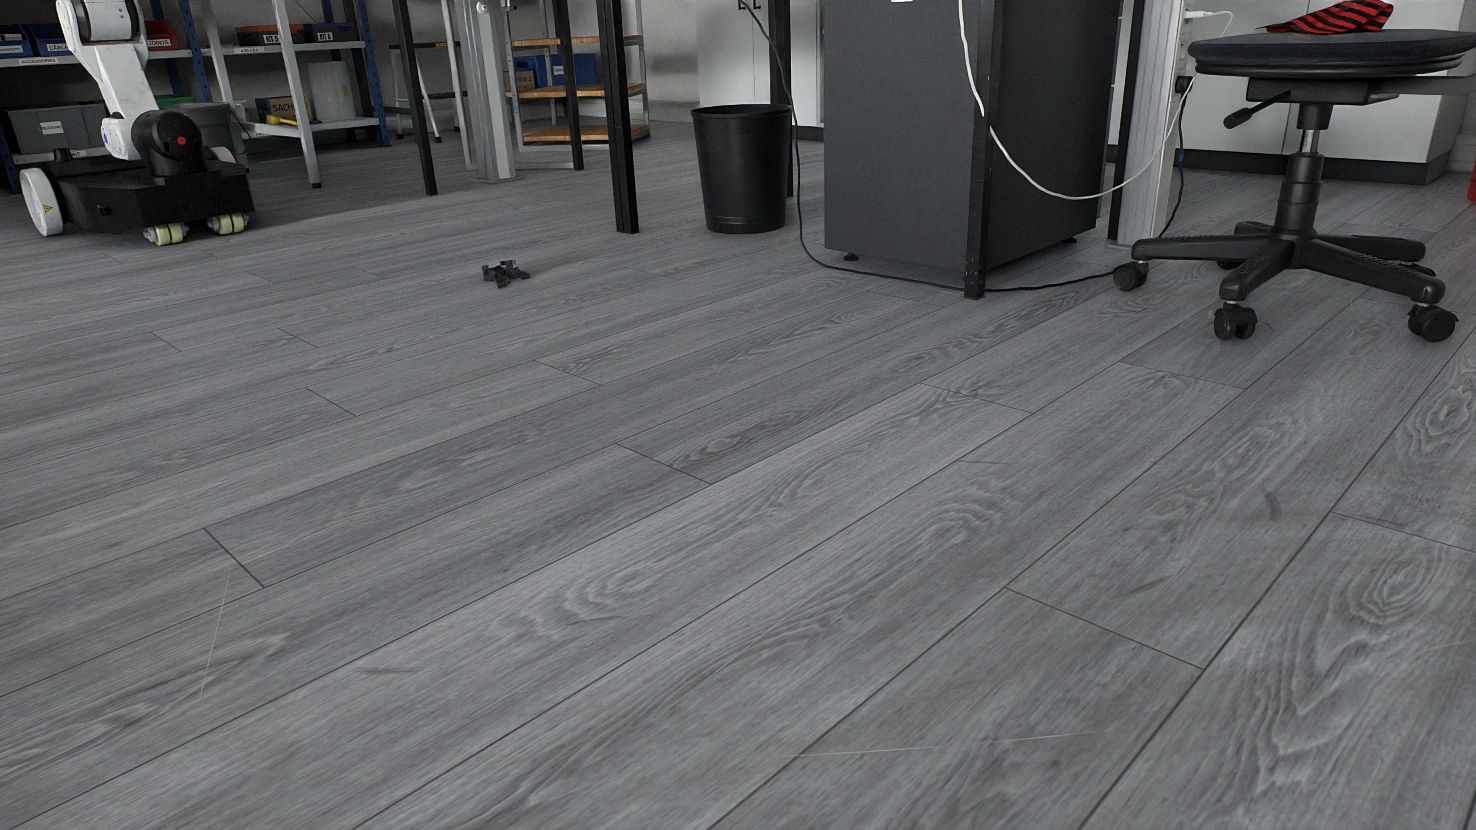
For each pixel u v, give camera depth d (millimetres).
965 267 1841
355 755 753
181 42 4408
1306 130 1624
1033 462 1185
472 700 809
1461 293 1760
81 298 2150
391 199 3244
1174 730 742
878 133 1976
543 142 4632
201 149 2660
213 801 714
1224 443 1213
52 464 1303
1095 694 784
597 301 1951
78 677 861
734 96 4433
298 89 3413
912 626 881
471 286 2107
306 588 984
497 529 1083
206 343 1792
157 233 2627
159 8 4242
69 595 990
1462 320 1619
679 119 5281
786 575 969
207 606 960
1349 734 730
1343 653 820
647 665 843
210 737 780
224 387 1562
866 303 1858
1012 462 1187
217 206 2704
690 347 1654
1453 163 2911
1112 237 2264
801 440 1275
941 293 1902
